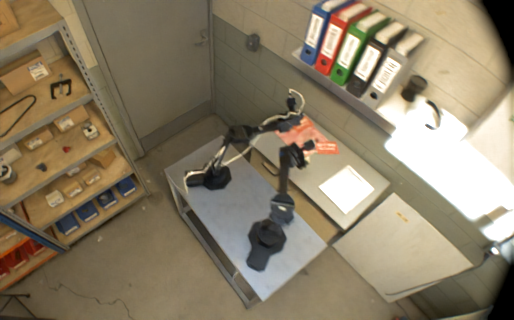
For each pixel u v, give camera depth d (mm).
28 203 2054
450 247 1481
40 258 2239
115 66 1965
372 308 2052
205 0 2053
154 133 2772
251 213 1607
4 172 1590
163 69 2276
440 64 1056
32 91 1497
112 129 1756
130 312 2103
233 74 2429
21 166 1733
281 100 2096
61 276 2254
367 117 1542
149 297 2163
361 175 1684
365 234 1986
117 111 2268
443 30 969
